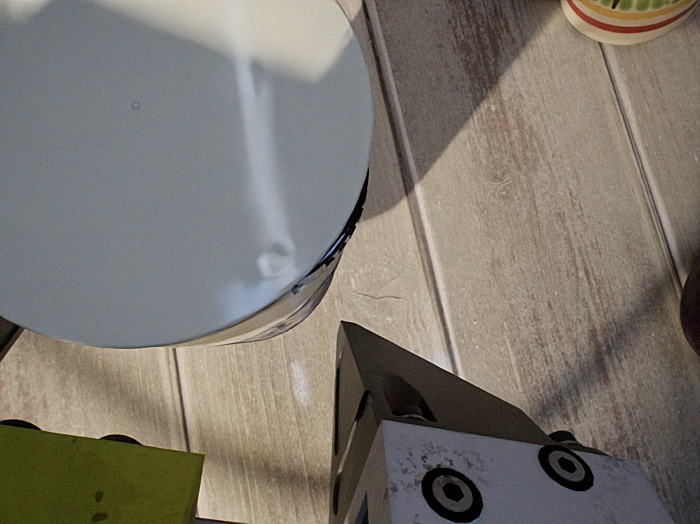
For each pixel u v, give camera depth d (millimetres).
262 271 86
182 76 89
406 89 297
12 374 247
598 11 285
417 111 295
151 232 85
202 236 86
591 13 290
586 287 283
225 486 246
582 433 267
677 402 275
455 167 290
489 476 74
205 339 96
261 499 247
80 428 245
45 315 83
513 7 315
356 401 100
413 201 284
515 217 287
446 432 79
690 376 279
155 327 84
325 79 92
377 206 281
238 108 89
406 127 292
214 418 252
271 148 89
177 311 85
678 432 272
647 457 268
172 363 255
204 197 87
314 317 266
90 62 89
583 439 267
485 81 303
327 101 91
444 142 292
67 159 86
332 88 92
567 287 282
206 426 251
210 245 86
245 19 92
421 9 308
